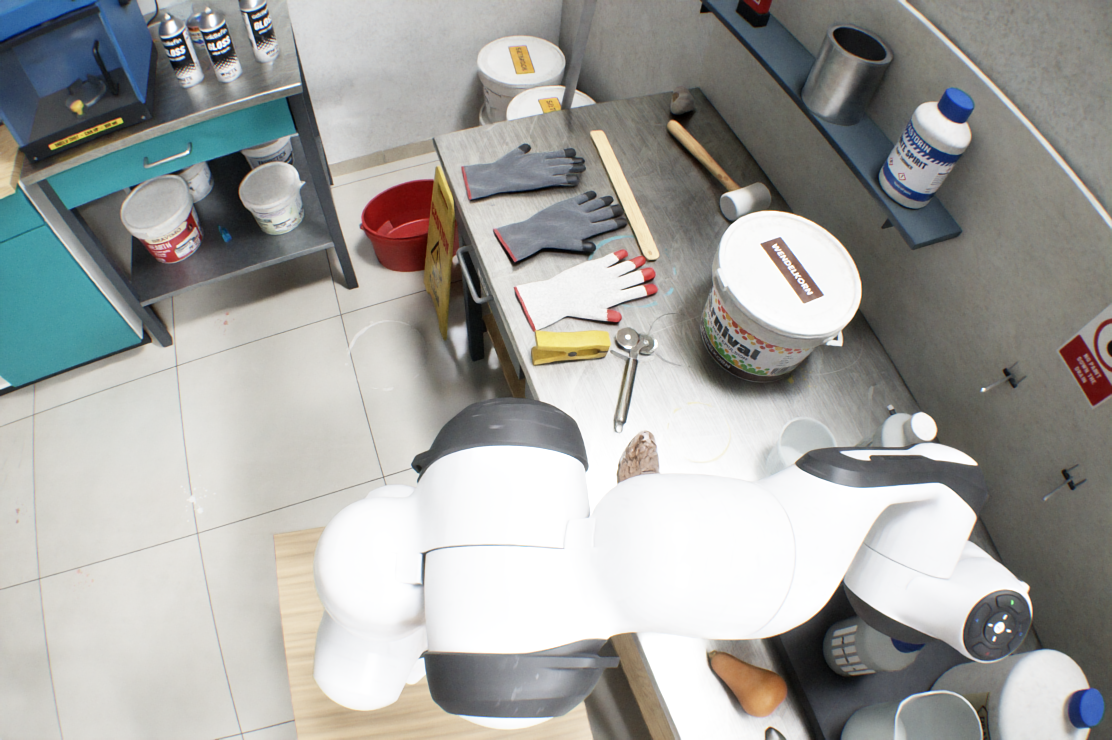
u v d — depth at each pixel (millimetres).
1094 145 626
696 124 1385
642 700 1428
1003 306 830
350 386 1991
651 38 1623
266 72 1379
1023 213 748
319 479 1840
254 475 1829
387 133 2335
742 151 1353
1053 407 780
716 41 1312
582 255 1181
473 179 1246
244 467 1838
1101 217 629
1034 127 706
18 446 1789
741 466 1003
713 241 1220
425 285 2172
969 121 784
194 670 1539
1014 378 843
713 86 1389
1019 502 880
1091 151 633
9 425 1820
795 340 909
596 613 362
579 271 1146
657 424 1029
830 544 401
